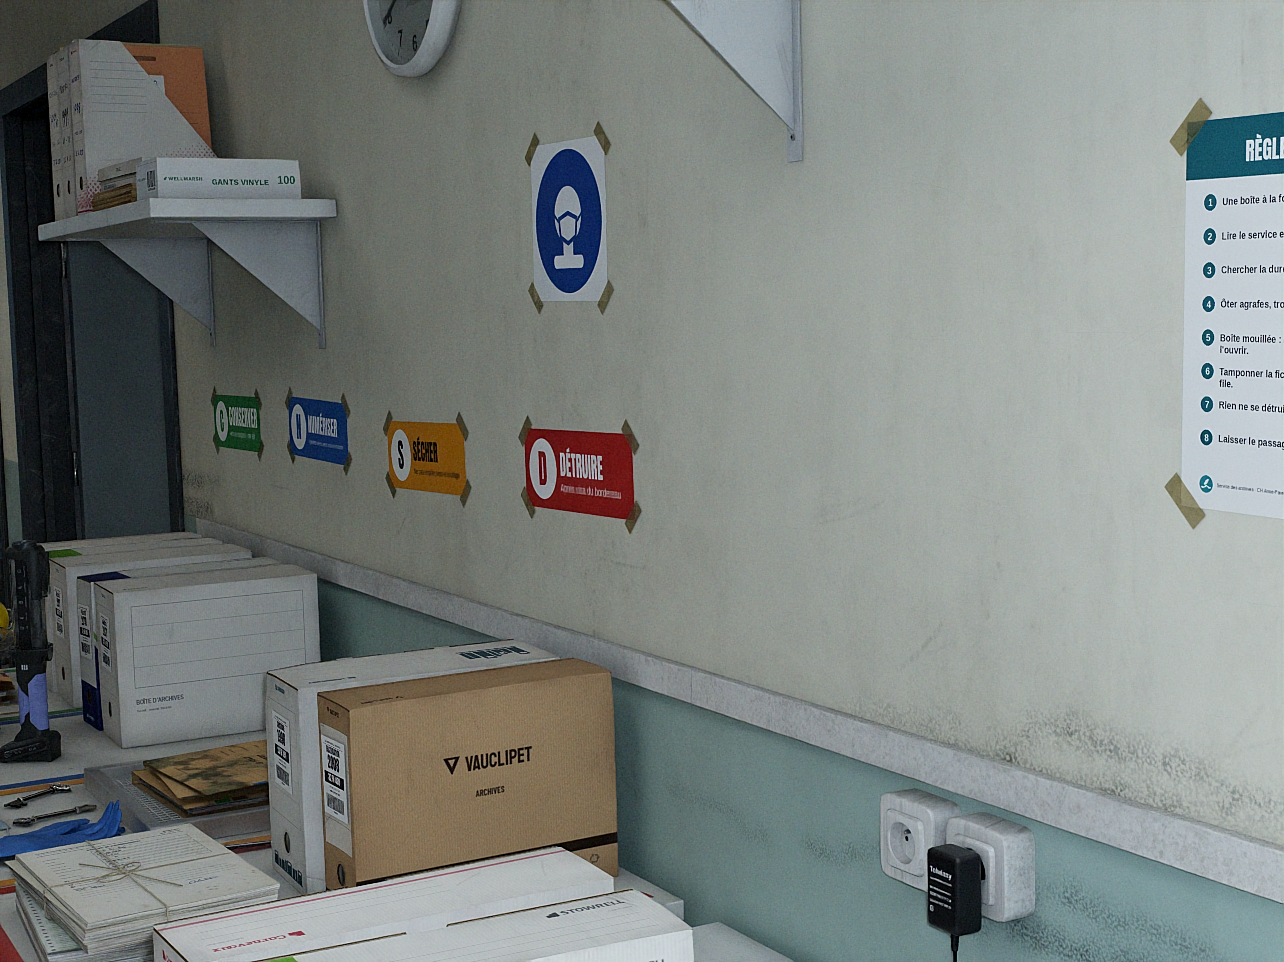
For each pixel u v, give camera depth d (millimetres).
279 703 2214
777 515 1940
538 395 2416
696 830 2134
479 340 2566
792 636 1932
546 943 1289
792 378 1898
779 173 1892
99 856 2125
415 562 2831
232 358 3576
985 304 1626
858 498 1812
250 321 3461
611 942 1287
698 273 2044
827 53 1804
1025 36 1556
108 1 4208
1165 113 1425
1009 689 1635
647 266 2142
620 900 1377
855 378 1802
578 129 2267
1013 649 1626
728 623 2042
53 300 5414
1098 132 1489
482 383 2568
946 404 1683
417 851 2084
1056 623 1575
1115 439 1497
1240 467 1383
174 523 3988
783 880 1979
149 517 5532
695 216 2041
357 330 2976
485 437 2572
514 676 2175
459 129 2574
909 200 1709
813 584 1891
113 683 2975
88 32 4392
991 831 1617
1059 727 1581
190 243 3636
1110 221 1485
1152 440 1462
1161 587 1465
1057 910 1598
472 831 2117
